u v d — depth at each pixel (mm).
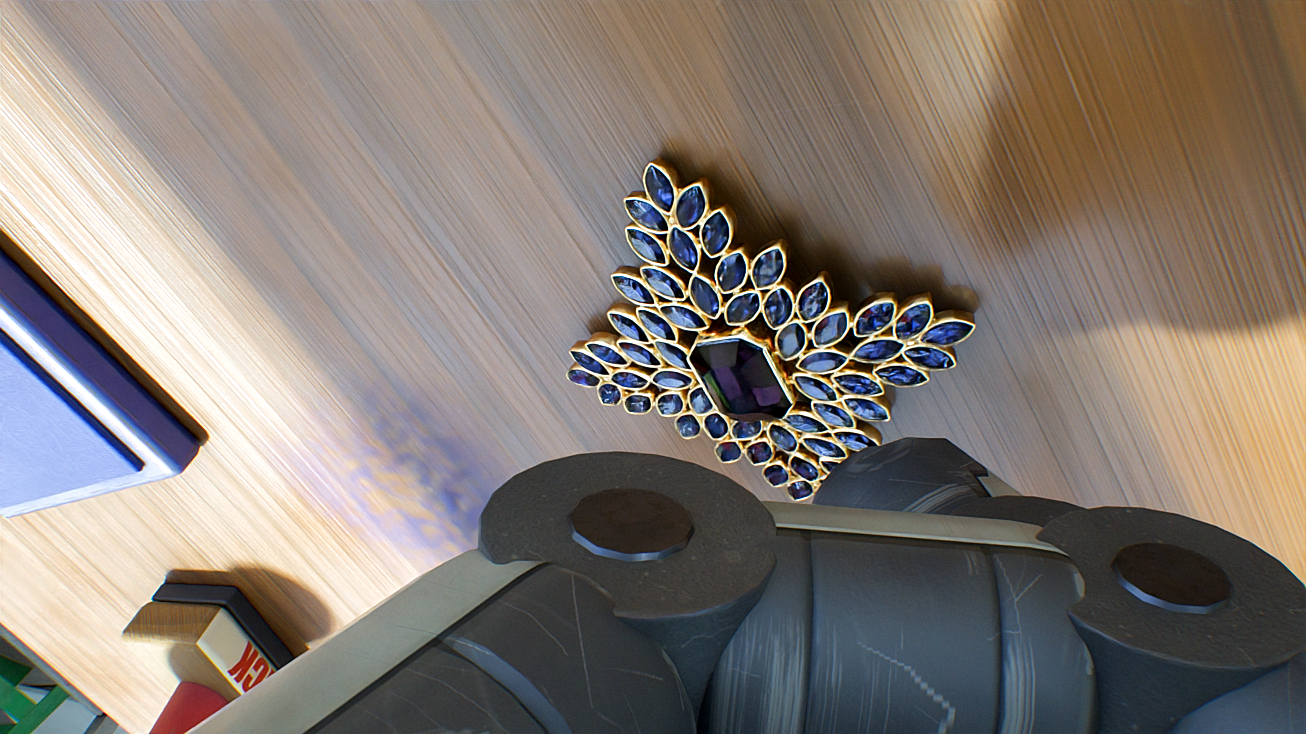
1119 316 200
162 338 282
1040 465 226
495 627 93
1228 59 167
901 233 202
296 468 300
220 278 262
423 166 224
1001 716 101
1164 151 179
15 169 259
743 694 101
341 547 317
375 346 261
